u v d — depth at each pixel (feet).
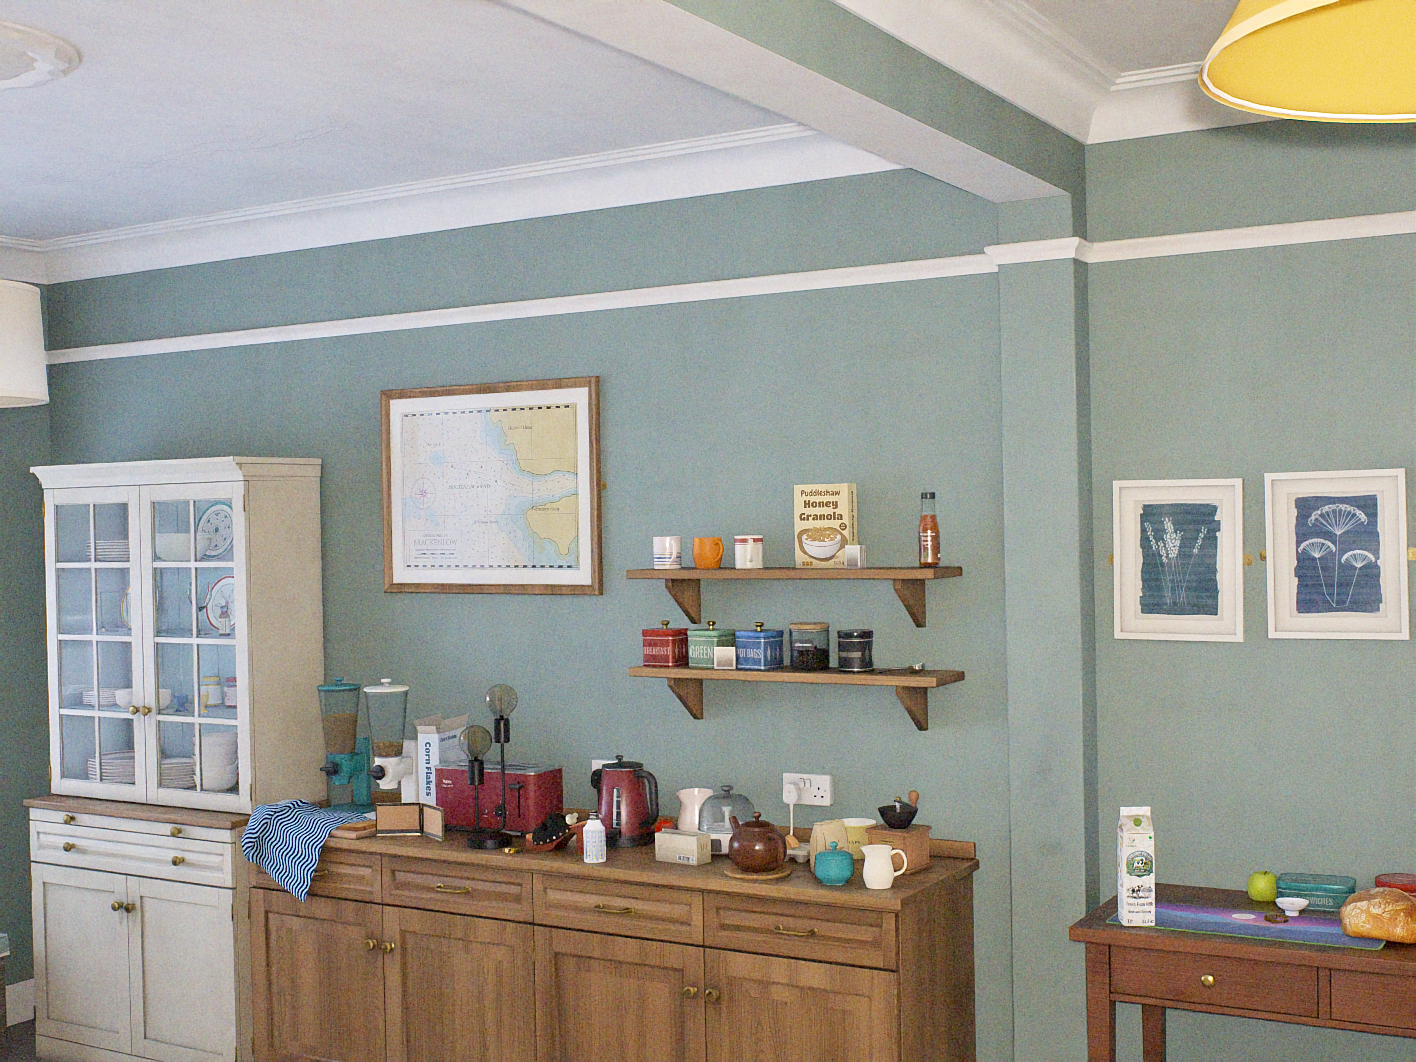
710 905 14.279
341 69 13.024
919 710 14.906
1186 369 13.854
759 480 15.913
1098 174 14.205
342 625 18.617
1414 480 12.970
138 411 20.239
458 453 17.709
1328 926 12.338
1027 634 14.178
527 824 16.118
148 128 14.797
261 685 17.859
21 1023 20.426
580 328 16.930
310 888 16.622
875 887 13.679
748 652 15.423
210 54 12.513
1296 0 3.475
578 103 14.278
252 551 17.779
